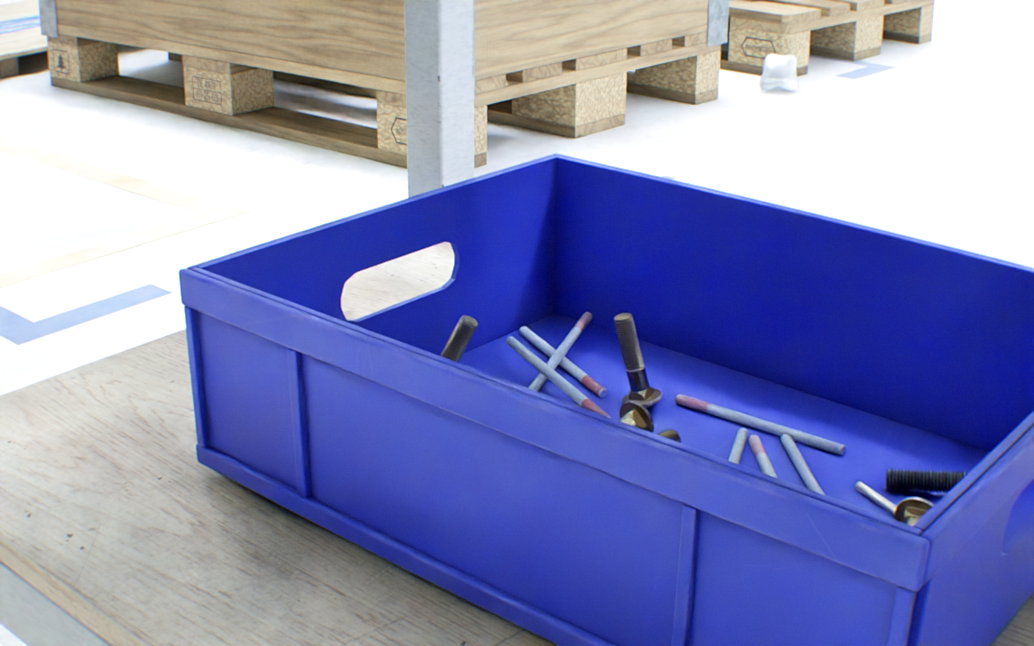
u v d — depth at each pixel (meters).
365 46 2.087
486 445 0.552
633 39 2.336
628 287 0.850
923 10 3.242
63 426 0.760
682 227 0.807
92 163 2.166
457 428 0.561
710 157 2.183
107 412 0.778
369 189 2.002
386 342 0.575
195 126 2.393
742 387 0.785
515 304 0.864
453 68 1.036
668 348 0.843
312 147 2.238
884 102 2.611
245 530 0.656
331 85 2.661
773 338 0.787
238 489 0.694
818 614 0.462
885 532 0.428
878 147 2.269
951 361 0.711
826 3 2.916
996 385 0.696
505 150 2.214
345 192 1.988
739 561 0.480
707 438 0.724
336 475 0.630
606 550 0.524
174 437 0.749
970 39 3.386
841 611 0.455
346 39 2.111
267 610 0.591
